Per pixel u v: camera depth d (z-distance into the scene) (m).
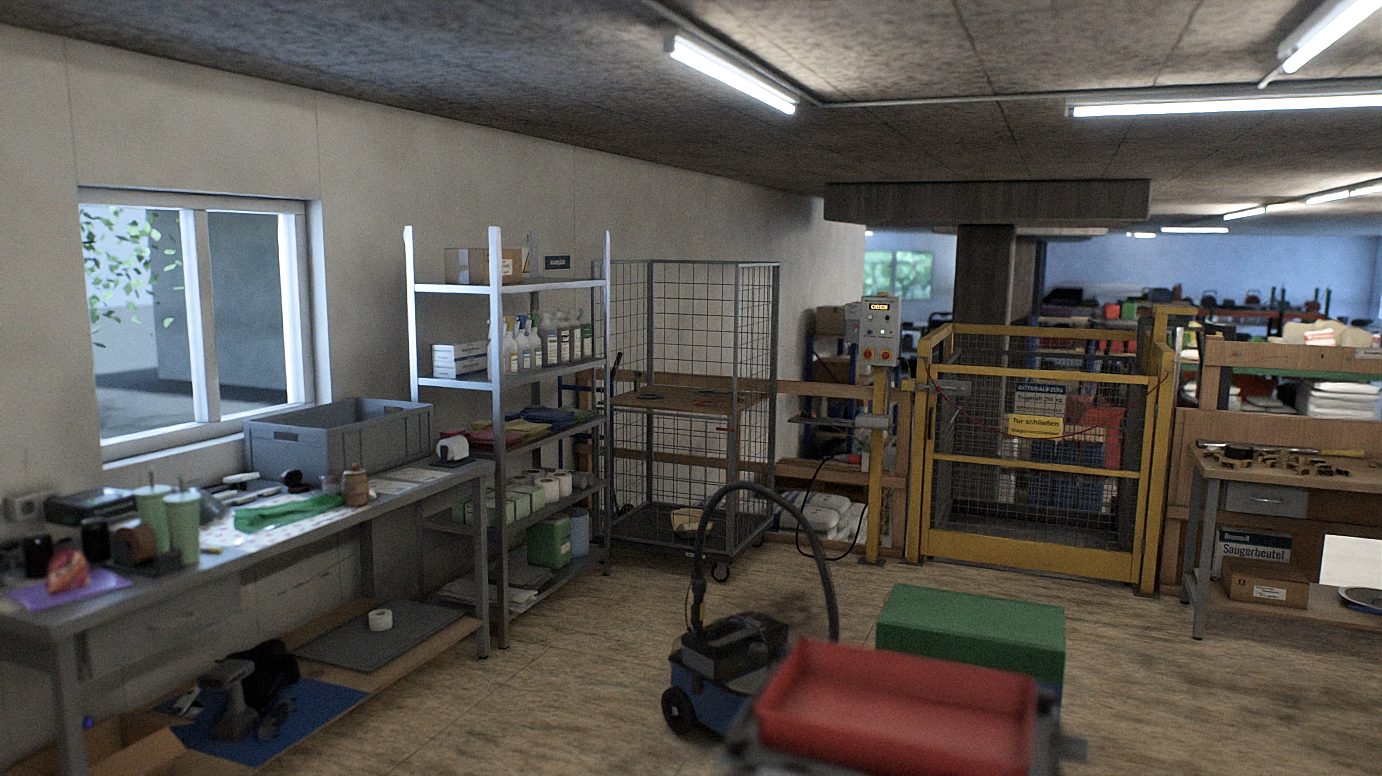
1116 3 2.211
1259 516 4.444
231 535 2.761
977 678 1.614
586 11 2.352
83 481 2.874
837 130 4.704
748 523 4.883
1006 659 2.966
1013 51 2.764
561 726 3.318
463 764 3.069
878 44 2.692
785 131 4.773
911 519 5.050
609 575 4.832
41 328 2.722
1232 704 3.542
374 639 3.573
